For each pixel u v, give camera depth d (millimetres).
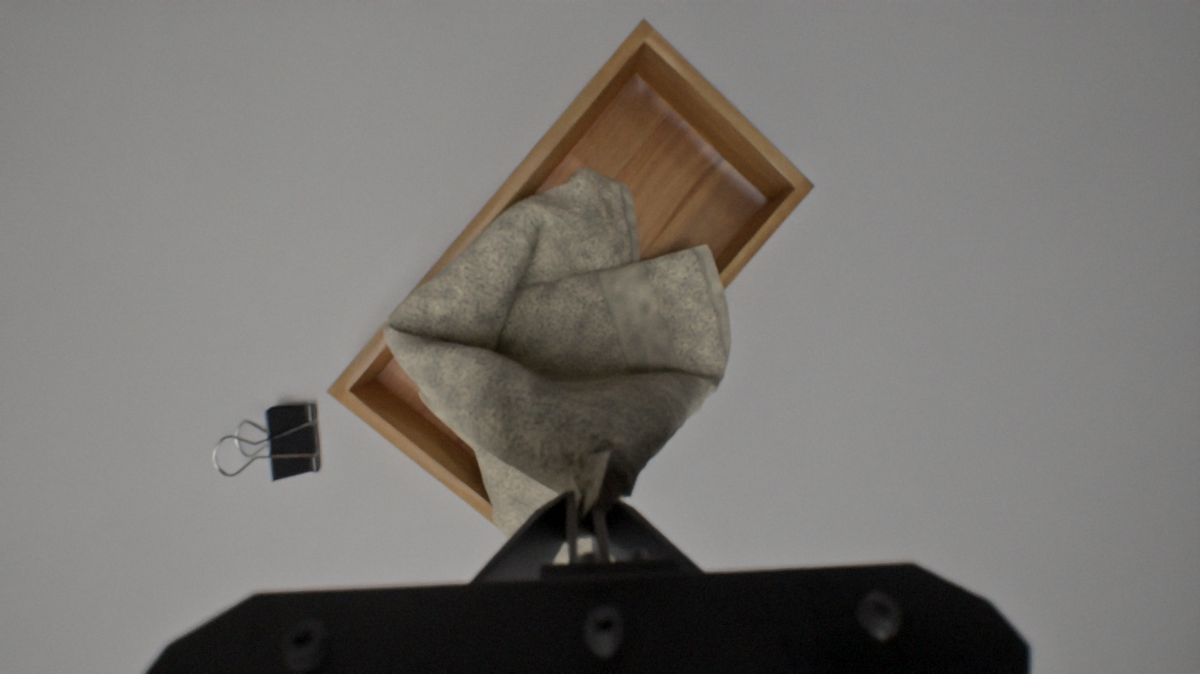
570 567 75
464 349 215
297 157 332
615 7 333
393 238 341
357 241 340
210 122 327
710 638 62
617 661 59
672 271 298
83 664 362
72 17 316
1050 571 397
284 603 65
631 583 69
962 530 389
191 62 322
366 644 60
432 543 367
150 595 359
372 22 326
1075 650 407
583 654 59
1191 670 415
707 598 67
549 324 310
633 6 333
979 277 367
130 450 347
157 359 342
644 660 59
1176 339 382
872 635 62
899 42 346
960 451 382
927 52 347
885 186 356
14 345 335
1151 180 367
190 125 326
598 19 333
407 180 338
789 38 341
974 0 345
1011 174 360
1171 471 394
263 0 321
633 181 335
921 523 387
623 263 326
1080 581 400
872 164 354
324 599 66
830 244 359
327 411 352
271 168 332
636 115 331
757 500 377
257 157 331
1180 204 370
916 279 365
